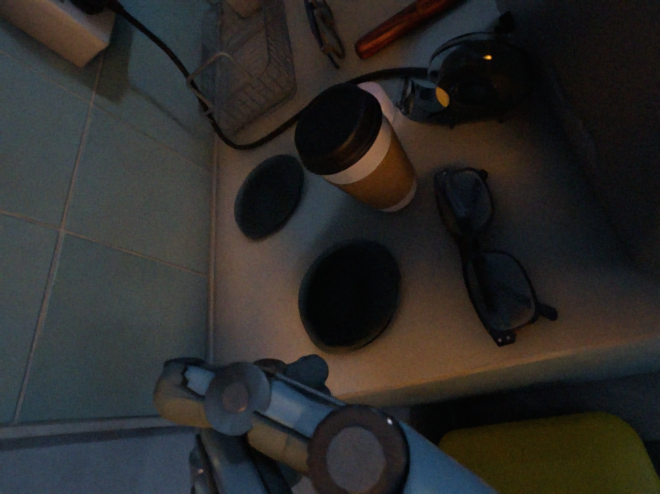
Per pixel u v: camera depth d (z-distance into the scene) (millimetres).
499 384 517
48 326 274
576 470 542
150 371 327
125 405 300
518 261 240
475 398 881
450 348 262
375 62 396
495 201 279
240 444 108
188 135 474
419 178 321
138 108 418
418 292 288
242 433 93
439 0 354
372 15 424
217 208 463
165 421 322
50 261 289
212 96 546
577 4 138
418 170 324
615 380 890
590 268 232
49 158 315
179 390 102
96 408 282
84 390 279
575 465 544
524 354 237
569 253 241
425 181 317
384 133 245
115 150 373
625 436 532
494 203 278
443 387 424
